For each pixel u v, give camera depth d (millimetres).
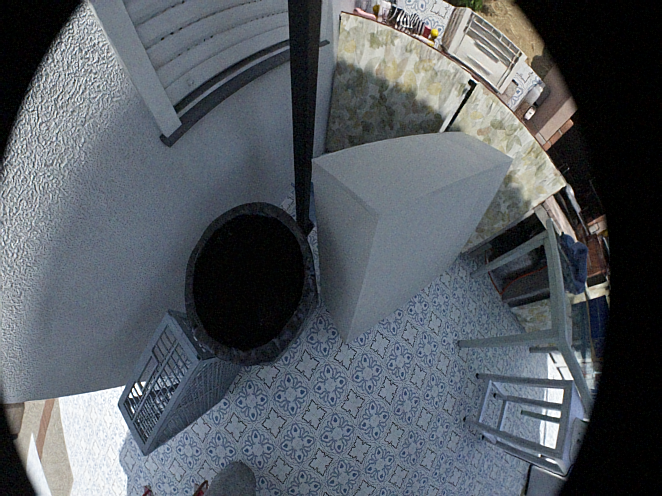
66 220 216
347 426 880
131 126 276
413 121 803
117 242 379
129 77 207
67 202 205
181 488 731
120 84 201
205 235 482
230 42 343
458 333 1013
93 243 306
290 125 872
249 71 461
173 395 401
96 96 169
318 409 910
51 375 235
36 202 134
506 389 854
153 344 439
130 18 128
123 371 559
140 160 344
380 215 291
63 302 256
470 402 865
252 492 665
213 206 708
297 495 762
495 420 796
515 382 581
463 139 540
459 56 422
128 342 547
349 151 495
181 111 375
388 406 904
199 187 589
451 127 663
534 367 866
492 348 963
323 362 985
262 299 1082
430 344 1000
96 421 779
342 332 852
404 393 921
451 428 829
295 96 454
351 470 802
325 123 1208
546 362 856
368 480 778
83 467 627
